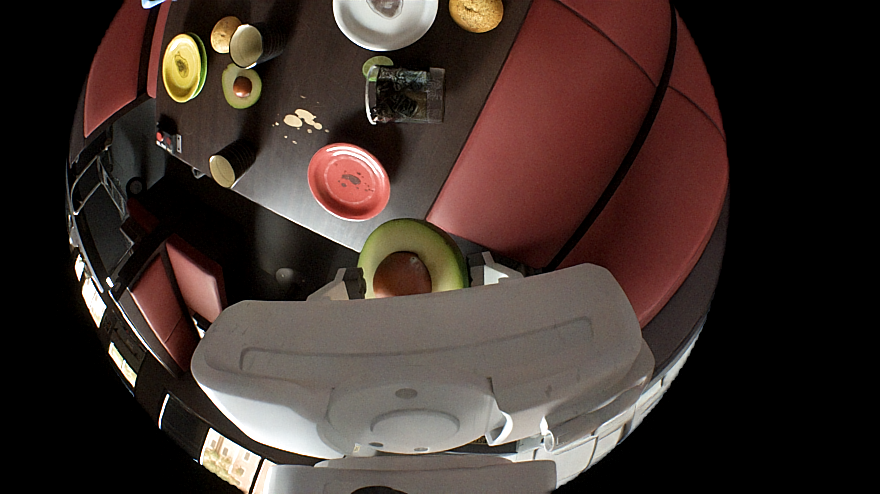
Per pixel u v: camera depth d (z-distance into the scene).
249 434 0.088
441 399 0.078
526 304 0.116
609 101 0.619
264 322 0.127
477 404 0.079
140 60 0.766
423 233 0.172
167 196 1.679
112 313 4.132
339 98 0.487
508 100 0.698
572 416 0.065
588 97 0.634
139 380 1.322
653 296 0.377
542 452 0.527
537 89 0.663
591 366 0.072
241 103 0.473
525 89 0.671
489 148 0.770
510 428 0.074
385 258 0.181
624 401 0.056
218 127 0.565
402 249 0.180
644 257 0.449
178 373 1.729
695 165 0.331
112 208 2.261
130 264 1.138
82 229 1.520
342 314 0.130
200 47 0.447
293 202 0.620
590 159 0.712
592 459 0.275
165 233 1.441
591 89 0.621
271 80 0.491
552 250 0.888
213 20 0.440
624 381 0.067
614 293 0.102
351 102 0.487
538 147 0.735
